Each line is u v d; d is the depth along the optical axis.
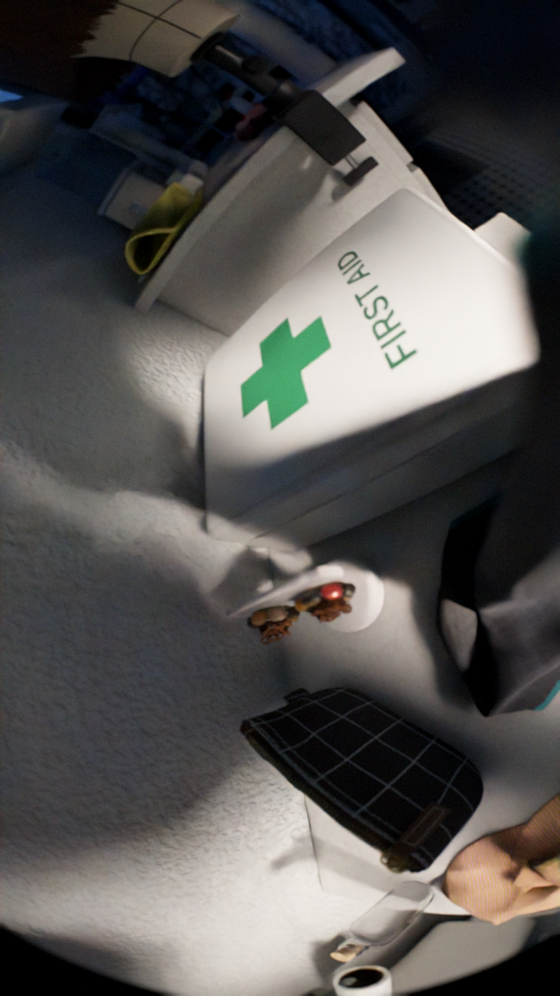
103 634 0.188
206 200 0.267
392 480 0.195
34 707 0.128
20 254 0.250
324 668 0.244
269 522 0.225
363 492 0.204
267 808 0.181
